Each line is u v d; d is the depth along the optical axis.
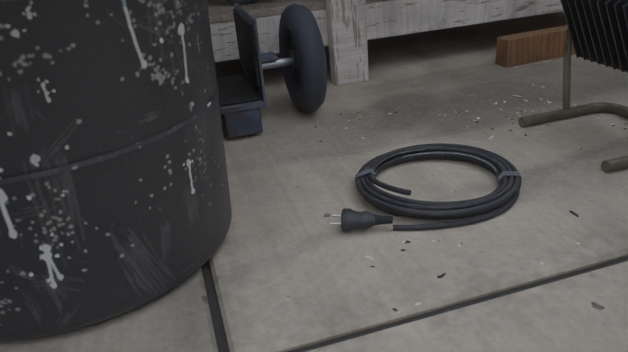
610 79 1.289
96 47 0.524
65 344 0.620
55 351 0.611
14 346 0.623
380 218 0.770
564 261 0.687
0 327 0.605
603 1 0.886
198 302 0.669
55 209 0.558
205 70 0.672
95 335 0.630
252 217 0.842
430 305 0.637
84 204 0.570
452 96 1.265
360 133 1.109
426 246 0.739
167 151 0.619
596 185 0.851
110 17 0.525
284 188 0.920
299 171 0.973
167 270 0.664
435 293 0.651
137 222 0.614
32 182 0.538
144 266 0.638
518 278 0.665
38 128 0.520
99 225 0.587
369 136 1.091
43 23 0.489
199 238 0.700
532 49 1.439
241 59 1.236
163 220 0.639
